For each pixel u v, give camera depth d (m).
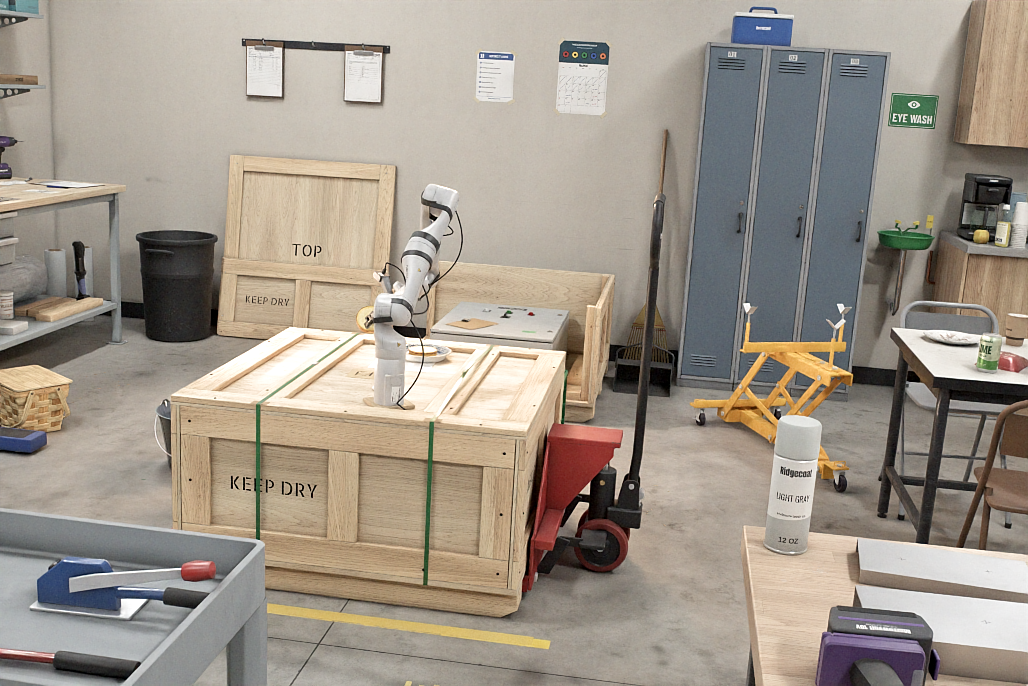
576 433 3.605
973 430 5.519
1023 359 3.620
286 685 2.843
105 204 6.802
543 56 6.214
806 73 5.584
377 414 3.187
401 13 6.282
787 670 1.305
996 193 5.624
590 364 5.205
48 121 6.696
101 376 5.580
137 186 6.745
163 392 5.367
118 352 6.071
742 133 5.695
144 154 6.694
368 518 3.264
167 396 5.305
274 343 3.960
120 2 6.514
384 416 3.171
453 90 6.331
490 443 3.136
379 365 3.284
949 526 4.208
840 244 5.740
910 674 1.228
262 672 1.712
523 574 3.347
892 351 6.272
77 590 1.549
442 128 6.387
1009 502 3.170
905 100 5.973
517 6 6.177
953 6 5.836
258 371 3.646
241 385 3.470
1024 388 3.395
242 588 1.591
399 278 6.619
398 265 6.602
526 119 6.304
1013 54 5.546
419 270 3.311
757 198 5.754
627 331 6.479
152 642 1.491
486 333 5.387
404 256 3.339
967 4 5.823
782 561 1.618
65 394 4.677
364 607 3.293
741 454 4.935
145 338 6.422
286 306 6.539
